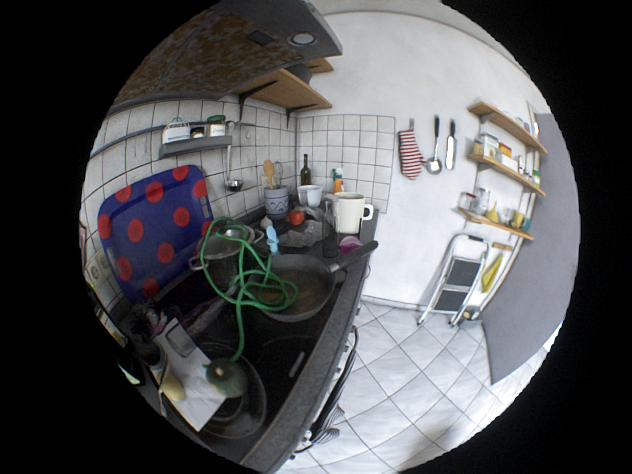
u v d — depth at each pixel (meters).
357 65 0.606
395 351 0.855
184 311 0.235
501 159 0.402
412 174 0.777
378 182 0.901
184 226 0.379
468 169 0.652
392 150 0.793
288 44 0.162
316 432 0.135
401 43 0.410
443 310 0.929
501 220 0.573
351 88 0.700
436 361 0.691
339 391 0.257
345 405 0.516
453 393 0.379
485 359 0.486
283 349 0.224
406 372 0.680
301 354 0.219
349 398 0.562
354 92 0.708
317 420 0.227
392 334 0.995
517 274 0.559
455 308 0.889
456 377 0.493
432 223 0.876
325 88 0.742
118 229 0.126
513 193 0.527
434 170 0.745
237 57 0.160
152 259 0.253
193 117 0.301
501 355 0.344
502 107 0.313
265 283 0.369
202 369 0.134
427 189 0.811
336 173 0.816
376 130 0.774
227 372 0.129
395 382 0.627
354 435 0.295
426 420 0.269
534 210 0.412
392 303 1.236
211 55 0.107
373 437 0.259
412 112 0.653
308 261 0.420
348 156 0.896
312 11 0.062
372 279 1.210
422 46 0.364
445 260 0.928
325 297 0.343
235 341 0.217
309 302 0.328
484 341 0.651
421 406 0.395
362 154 0.863
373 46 0.491
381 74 0.596
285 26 0.096
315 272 0.411
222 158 0.495
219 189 0.521
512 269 0.641
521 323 0.311
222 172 0.516
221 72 0.197
